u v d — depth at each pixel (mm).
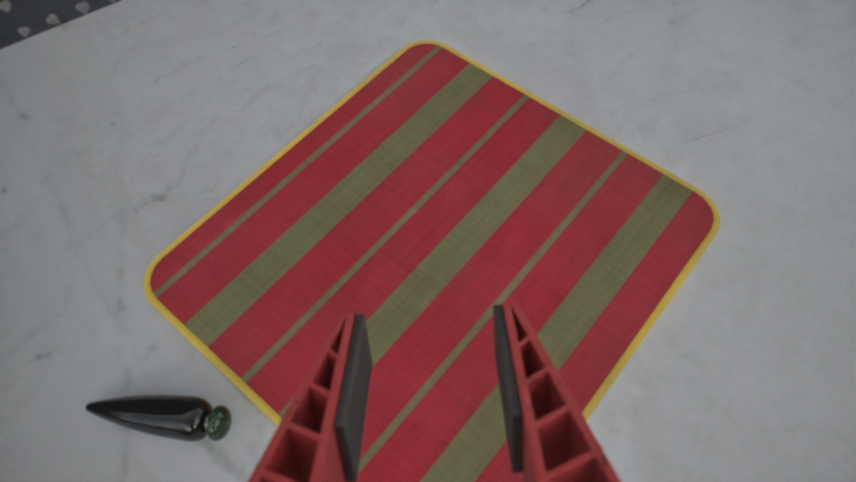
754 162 411
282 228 389
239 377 341
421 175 408
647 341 349
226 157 423
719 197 397
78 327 362
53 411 337
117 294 372
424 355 345
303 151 420
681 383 337
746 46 465
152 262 379
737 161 411
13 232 396
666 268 369
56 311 367
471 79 450
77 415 336
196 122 440
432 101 440
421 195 400
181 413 311
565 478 85
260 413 334
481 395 333
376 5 498
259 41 480
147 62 471
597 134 422
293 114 441
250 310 361
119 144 431
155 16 498
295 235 387
